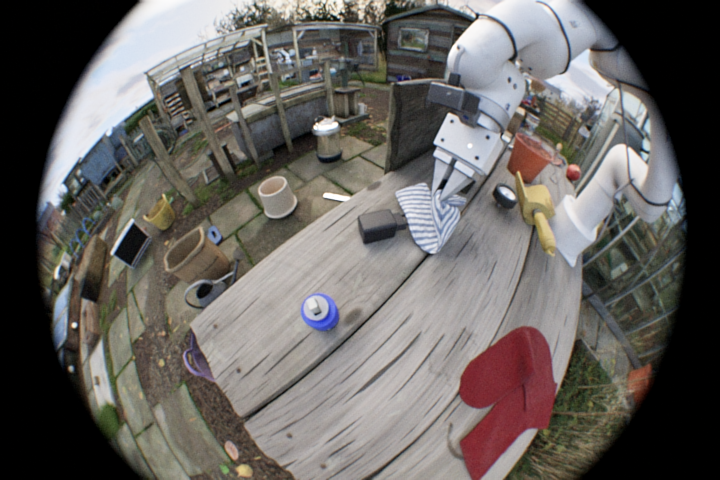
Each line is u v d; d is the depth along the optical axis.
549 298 0.227
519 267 0.266
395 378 0.190
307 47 5.308
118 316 0.761
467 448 0.112
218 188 1.691
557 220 0.280
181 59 1.885
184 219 1.454
